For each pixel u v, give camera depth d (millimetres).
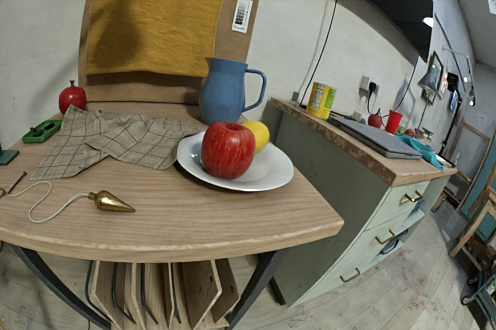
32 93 404
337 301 746
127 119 318
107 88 485
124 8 343
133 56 428
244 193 244
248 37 537
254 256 971
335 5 529
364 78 794
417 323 508
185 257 163
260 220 205
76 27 374
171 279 418
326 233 222
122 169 232
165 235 161
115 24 359
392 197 374
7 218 93
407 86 942
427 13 550
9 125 395
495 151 1044
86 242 125
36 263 170
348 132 433
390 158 342
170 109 522
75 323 384
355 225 419
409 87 953
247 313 674
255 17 510
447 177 750
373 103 920
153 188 215
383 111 980
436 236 1251
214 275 346
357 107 898
